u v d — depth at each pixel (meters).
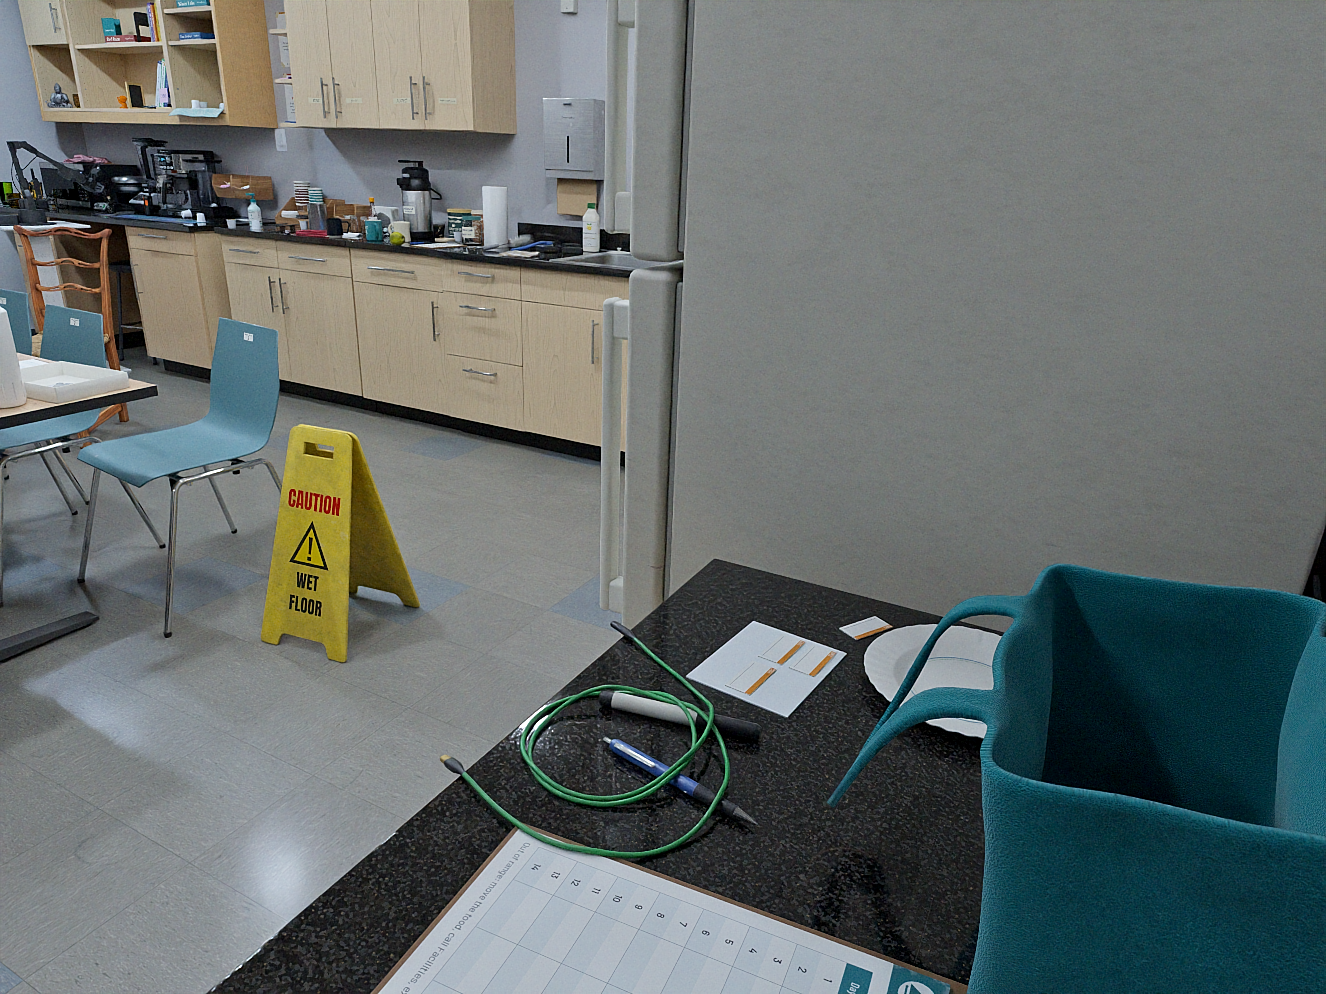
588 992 0.469
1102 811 0.371
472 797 0.617
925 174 0.851
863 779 0.649
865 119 0.862
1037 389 0.860
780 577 0.962
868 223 0.890
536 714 0.704
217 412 2.894
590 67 4.077
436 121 4.179
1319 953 0.348
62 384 2.227
